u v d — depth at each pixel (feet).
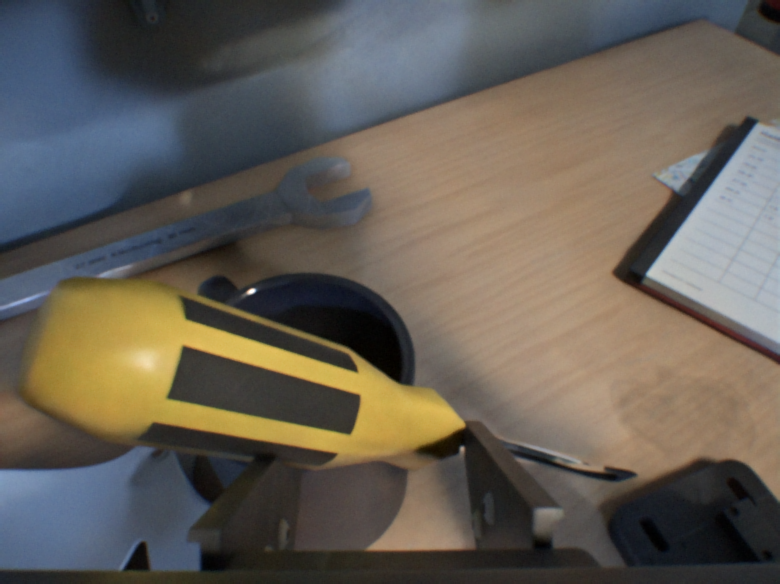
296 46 1.305
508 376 1.018
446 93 1.636
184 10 1.132
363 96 1.495
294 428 0.368
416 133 1.496
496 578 0.216
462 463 0.913
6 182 1.172
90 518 0.839
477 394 0.995
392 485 0.737
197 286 1.156
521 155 1.435
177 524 0.763
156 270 1.184
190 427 0.333
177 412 0.320
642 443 0.934
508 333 1.079
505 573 0.221
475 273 1.177
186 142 1.322
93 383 0.298
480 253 1.214
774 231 1.203
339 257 1.207
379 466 0.651
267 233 1.254
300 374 0.371
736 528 0.782
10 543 0.808
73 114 1.153
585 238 1.243
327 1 1.272
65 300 0.303
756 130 1.443
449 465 0.911
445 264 1.194
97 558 0.800
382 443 0.422
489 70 1.661
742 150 1.388
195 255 1.212
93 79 1.130
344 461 0.427
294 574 0.221
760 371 1.023
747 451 0.924
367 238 1.244
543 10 1.613
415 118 1.541
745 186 1.299
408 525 0.851
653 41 1.828
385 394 0.421
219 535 0.251
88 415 0.314
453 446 0.478
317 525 0.693
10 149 1.134
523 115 1.550
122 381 0.304
